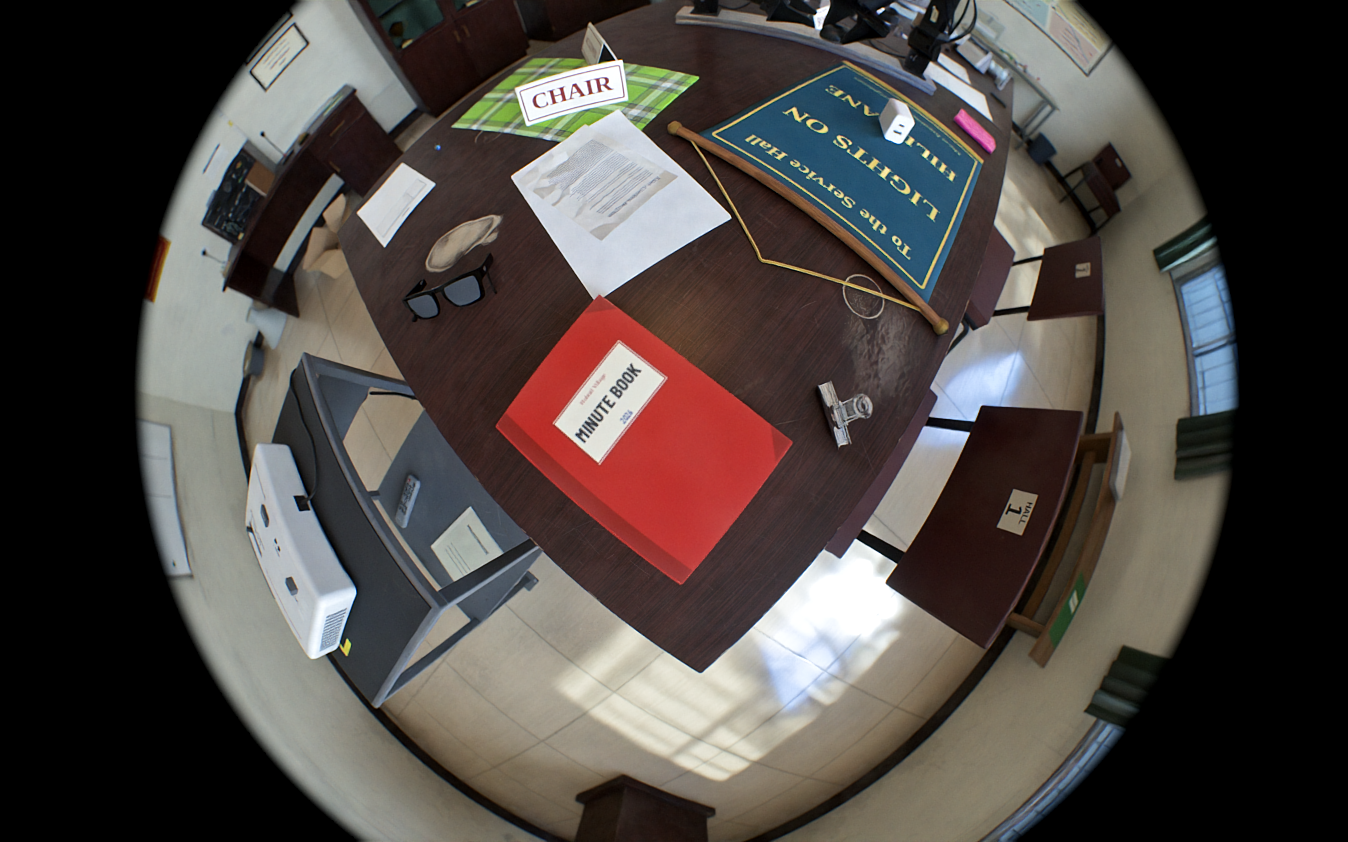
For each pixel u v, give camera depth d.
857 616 0.999
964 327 0.724
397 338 0.373
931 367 0.369
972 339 1.162
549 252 0.389
